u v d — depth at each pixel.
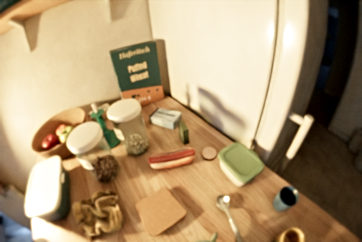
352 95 1.054
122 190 0.335
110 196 0.300
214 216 0.271
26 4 0.178
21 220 0.448
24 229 0.633
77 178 0.358
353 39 1.296
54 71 0.465
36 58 0.387
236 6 0.261
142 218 0.266
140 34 0.627
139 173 0.379
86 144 0.267
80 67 0.534
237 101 0.387
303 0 0.143
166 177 0.365
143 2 0.552
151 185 0.347
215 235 0.196
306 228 0.190
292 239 0.177
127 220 0.270
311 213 0.214
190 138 0.476
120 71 0.532
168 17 0.483
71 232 0.222
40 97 0.462
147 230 0.248
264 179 0.325
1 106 0.327
